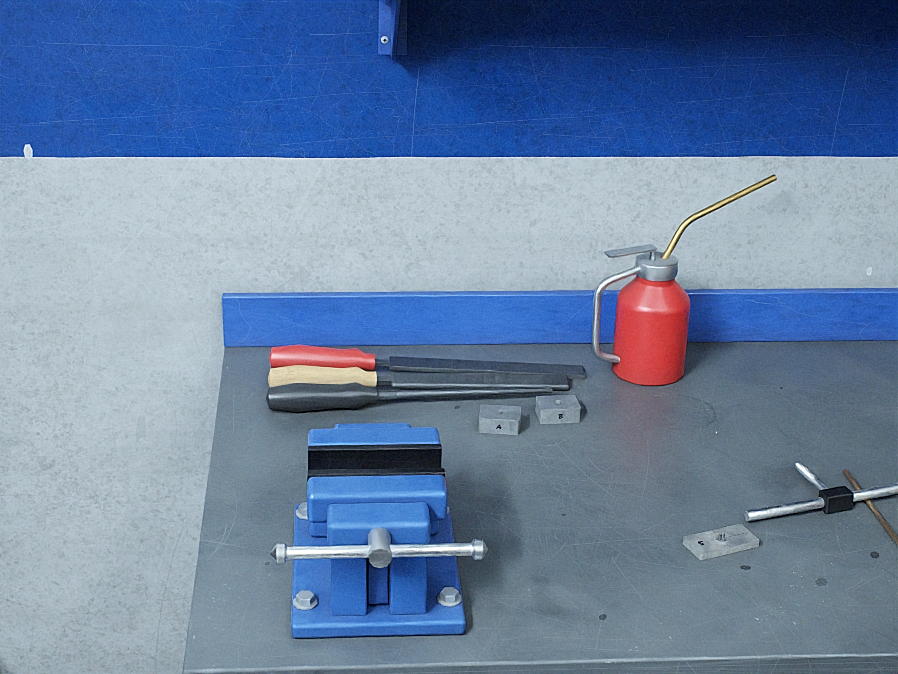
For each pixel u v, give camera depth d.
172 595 1.866
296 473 1.468
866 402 1.626
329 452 1.297
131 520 1.819
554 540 1.374
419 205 1.681
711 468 1.495
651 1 1.606
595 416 1.584
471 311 1.712
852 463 1.510
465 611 1.275
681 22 1.617
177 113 1.620
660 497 1.444
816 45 1.638
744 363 1.703
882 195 1.715
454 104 1.637
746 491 1.458
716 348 1.736
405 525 1.208
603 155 1.672
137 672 1.909
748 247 1.729
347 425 1.359
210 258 1.690
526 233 1.703
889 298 1.741
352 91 1.623
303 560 1.311
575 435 1.547
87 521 1.816
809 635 1.257
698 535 1.376
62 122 1.615
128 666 1.904
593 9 1.605
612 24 1.613
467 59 1.618
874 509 1.425
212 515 1.398
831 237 1.731
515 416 1.546
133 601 1.866
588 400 1.616
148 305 1.708
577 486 1.458
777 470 1.494
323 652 1.221
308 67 1.609
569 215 1.698
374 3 1.586
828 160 1.693
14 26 1.571
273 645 1.228
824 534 1.393
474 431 1.550
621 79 1.638
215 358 1.740
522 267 1.720
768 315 1.739
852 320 1.749
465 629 1.253
